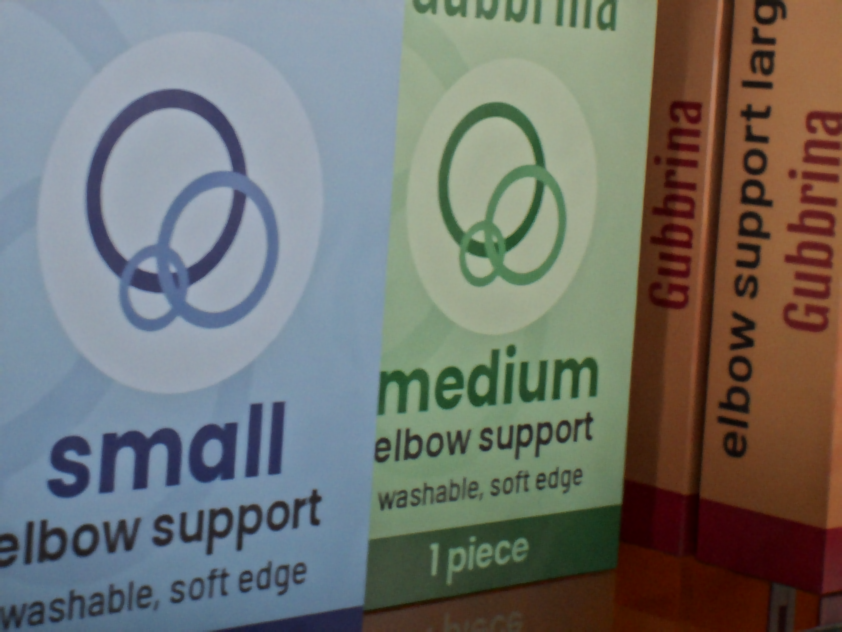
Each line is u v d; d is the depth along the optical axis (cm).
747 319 54.8
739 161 55.1
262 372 40.1
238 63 39.2
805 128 53.7
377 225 41.9
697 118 56.1
